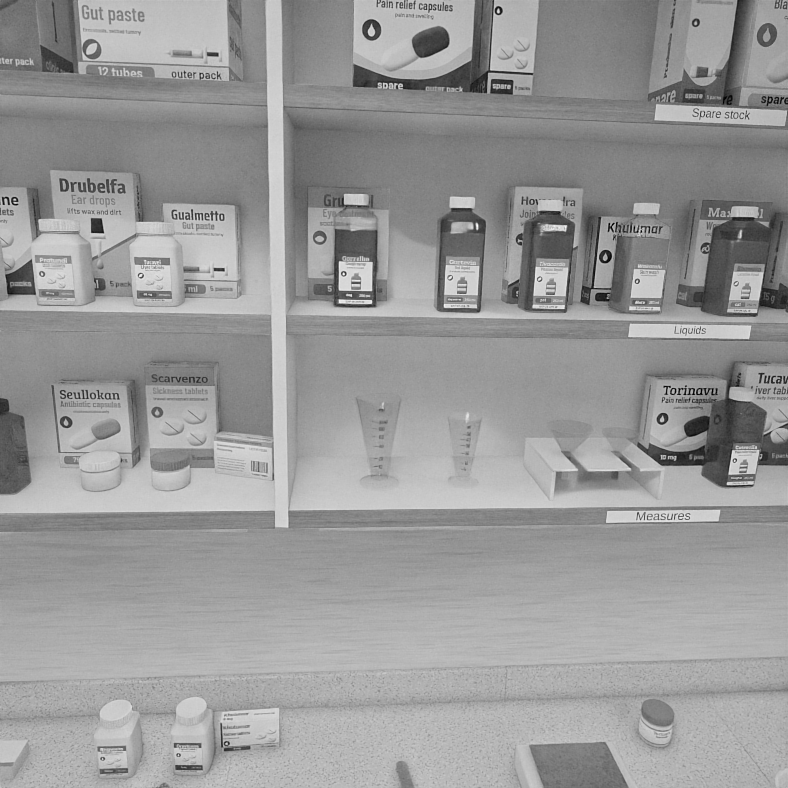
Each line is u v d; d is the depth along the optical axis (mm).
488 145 1009
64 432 1016
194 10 783
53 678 1191
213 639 1199
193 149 974
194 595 1173
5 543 1118
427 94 780
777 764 1138
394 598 1209
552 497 962
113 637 1180
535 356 1101
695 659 1297
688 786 1088
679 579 1251
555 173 1028
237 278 982
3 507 890
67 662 1185
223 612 1186
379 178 1007
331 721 1204
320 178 1000
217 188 991
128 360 1045
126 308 856
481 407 1116
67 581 1145
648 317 918
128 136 962
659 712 1168
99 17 781
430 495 970
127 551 1140
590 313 941
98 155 965
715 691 1306
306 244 1023
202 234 957
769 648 1310
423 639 1237
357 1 807
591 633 1265
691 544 1234
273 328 835
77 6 777
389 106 780
